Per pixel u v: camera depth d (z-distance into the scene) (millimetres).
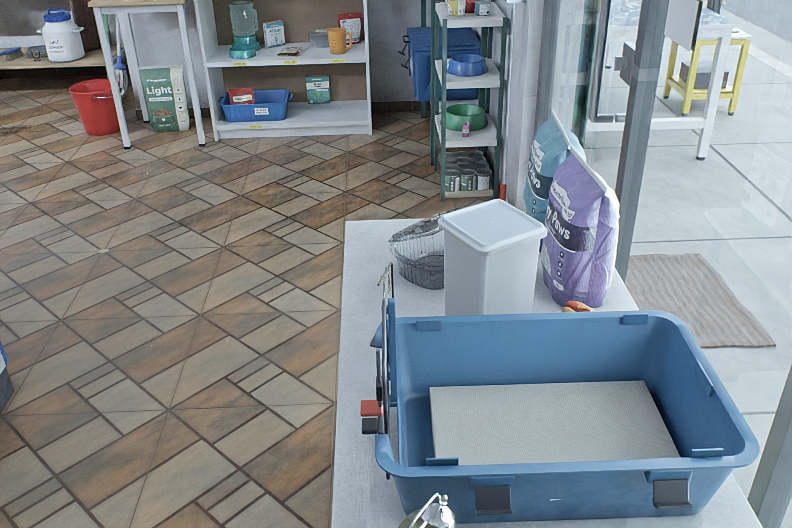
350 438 1133
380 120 4419
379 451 924
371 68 4410
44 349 2505
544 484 928
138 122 4478
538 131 1618
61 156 4026
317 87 4387
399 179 3668
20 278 2914
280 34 4195
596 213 1312
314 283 2840
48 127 4437
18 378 2372
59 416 2213
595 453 1052
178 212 3397
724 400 992
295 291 2793
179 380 2350
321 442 2100
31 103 4850
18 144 4200
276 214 3359
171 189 3619
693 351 1086
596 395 1159
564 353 1188
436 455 1055
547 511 970
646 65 1723
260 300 2744
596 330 1174
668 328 1160
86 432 2151
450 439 1082
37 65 4790
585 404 1142
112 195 3573
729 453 956
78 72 5371
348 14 4148
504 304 1247
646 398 1151
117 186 3663
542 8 2667
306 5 4188
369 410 965
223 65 3967
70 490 1960
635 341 1183
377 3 4219
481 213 1260
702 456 908
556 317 1168
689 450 1059
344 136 4199
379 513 1007
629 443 1068
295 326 2595
